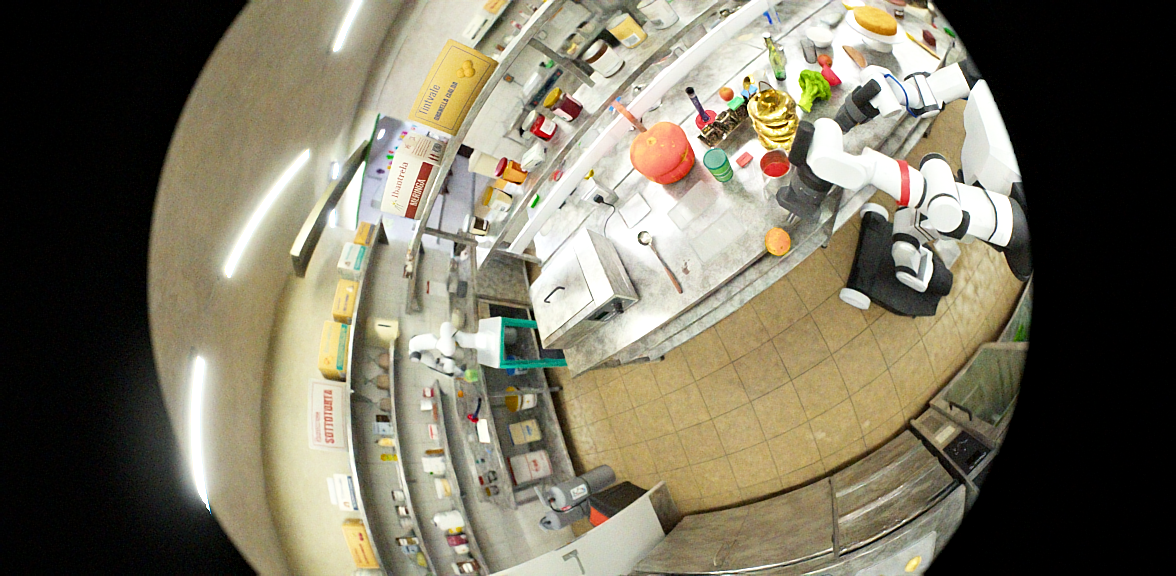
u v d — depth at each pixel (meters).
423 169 0.704
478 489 1.775
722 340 1.515
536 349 2.617
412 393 1.988
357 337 1.786
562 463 2.027
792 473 0.919
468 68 0.501
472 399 2.034
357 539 0.574
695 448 1.447
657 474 1.581
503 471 1.549
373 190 4.113
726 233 0.779
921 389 0.437
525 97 2.490
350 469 1.077
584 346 1.166
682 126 0.965
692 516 1.147
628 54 0.662
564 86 2.361
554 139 0.876
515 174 0.935
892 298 0.649
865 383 0.765
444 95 0.536
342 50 0.795
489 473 1.694
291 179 1.058
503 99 2.836
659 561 0.747
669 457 1.561
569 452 2.283
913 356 0.541
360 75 1.452
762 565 0.387
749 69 0.718
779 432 1.083
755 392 1.274
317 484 0.734
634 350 1.371
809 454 0.890
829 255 1.070
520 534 1.666
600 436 2.058
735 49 0.762
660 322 0.910
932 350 0.431
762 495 0.994
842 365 0.908
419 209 0.826
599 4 1.866
